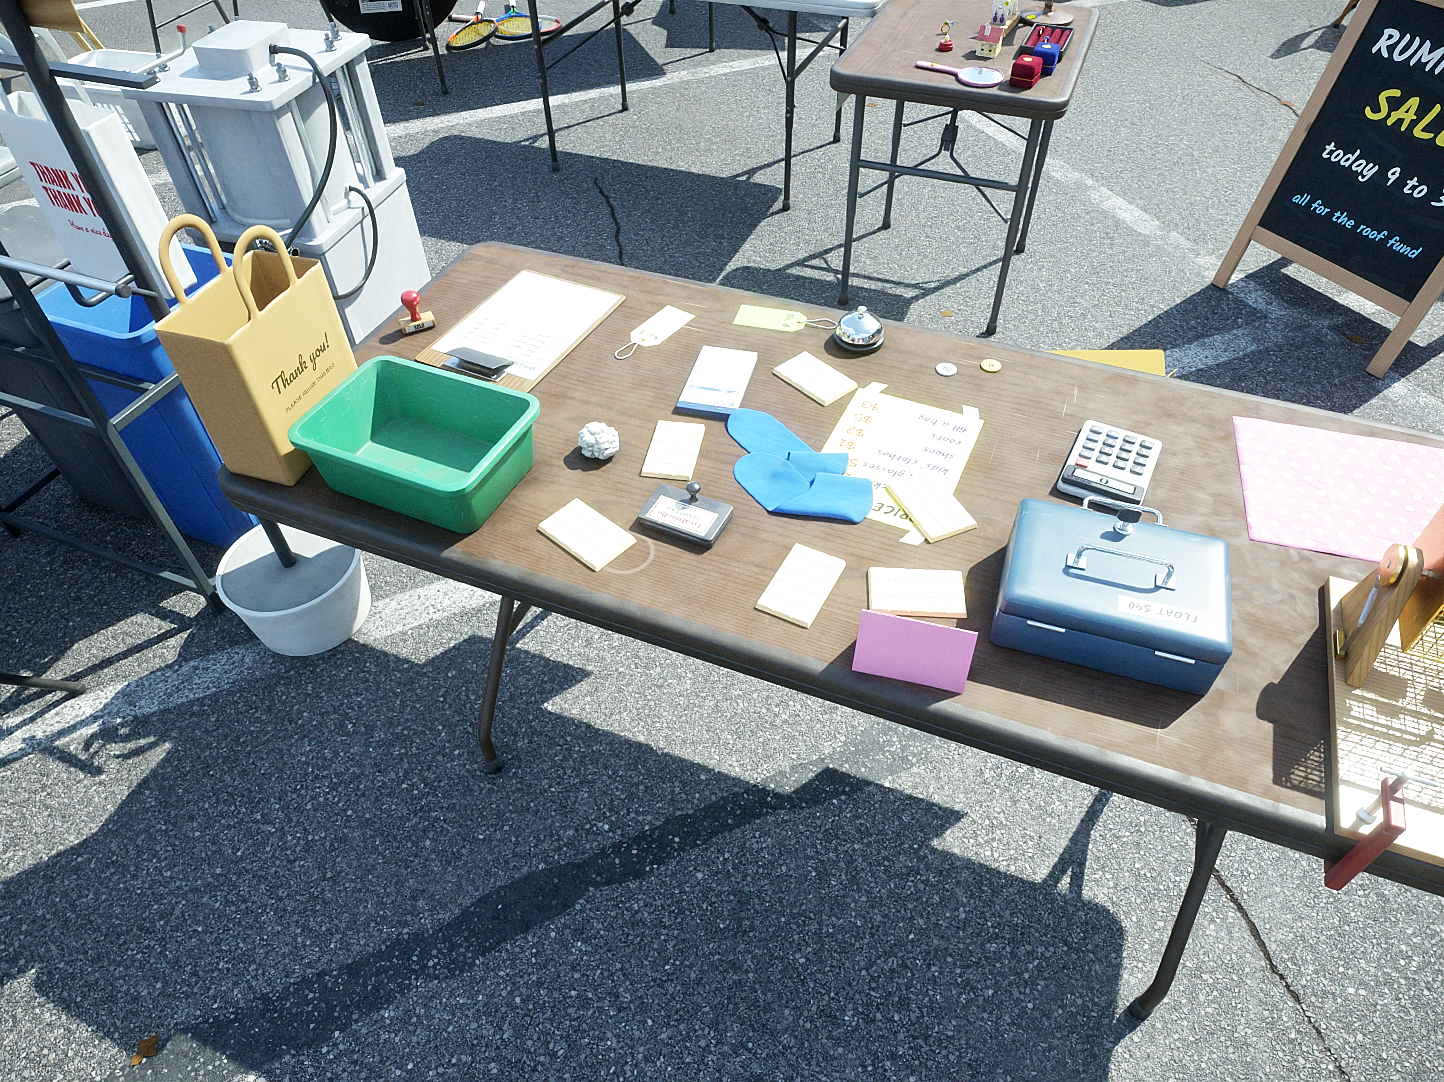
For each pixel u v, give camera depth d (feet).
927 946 5.273
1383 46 8.136
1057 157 12.082
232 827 5.868
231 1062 4.927
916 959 5.225
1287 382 8.739
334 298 7.952
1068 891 5.469
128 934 5.409
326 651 6.814
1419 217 8.186
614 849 5.718
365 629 6.948
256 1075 4.882
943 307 9.722
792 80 10.140
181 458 6.728
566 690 6.533
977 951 5.247
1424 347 9.081
